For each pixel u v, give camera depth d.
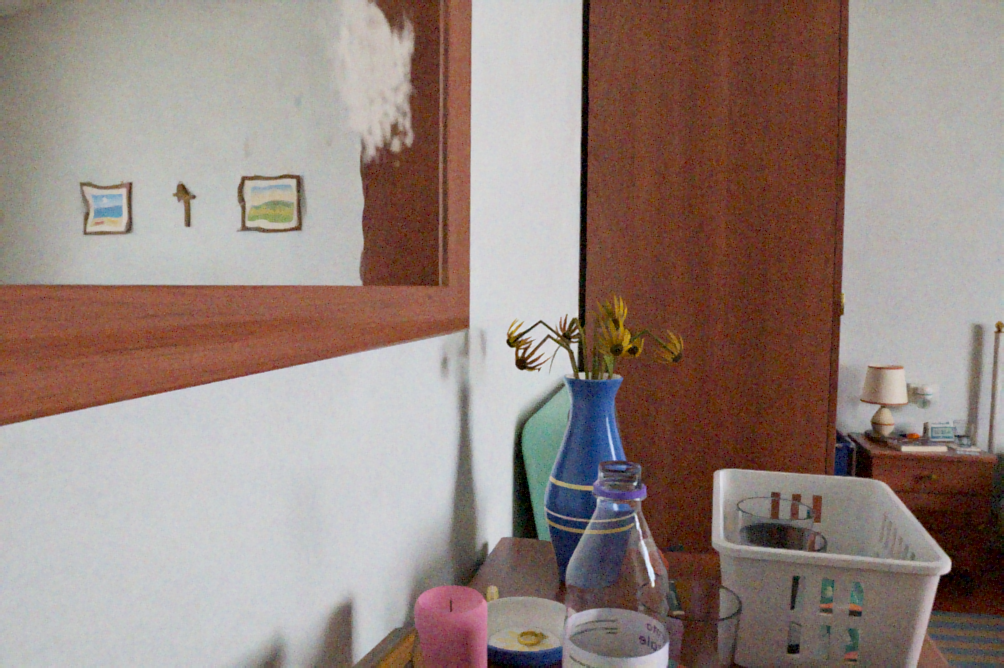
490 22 0.849
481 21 0.811
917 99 2.855
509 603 0.656
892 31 2.860
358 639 0.530
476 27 0.792
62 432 0.266
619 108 1.600
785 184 1.525
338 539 0.495
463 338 0.776
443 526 0.724
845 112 1.487
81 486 0.275
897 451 2.624
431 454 0.683
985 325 2.851
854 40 2.898
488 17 0.840
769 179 1.533
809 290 1.528
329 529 0.482
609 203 1.620
